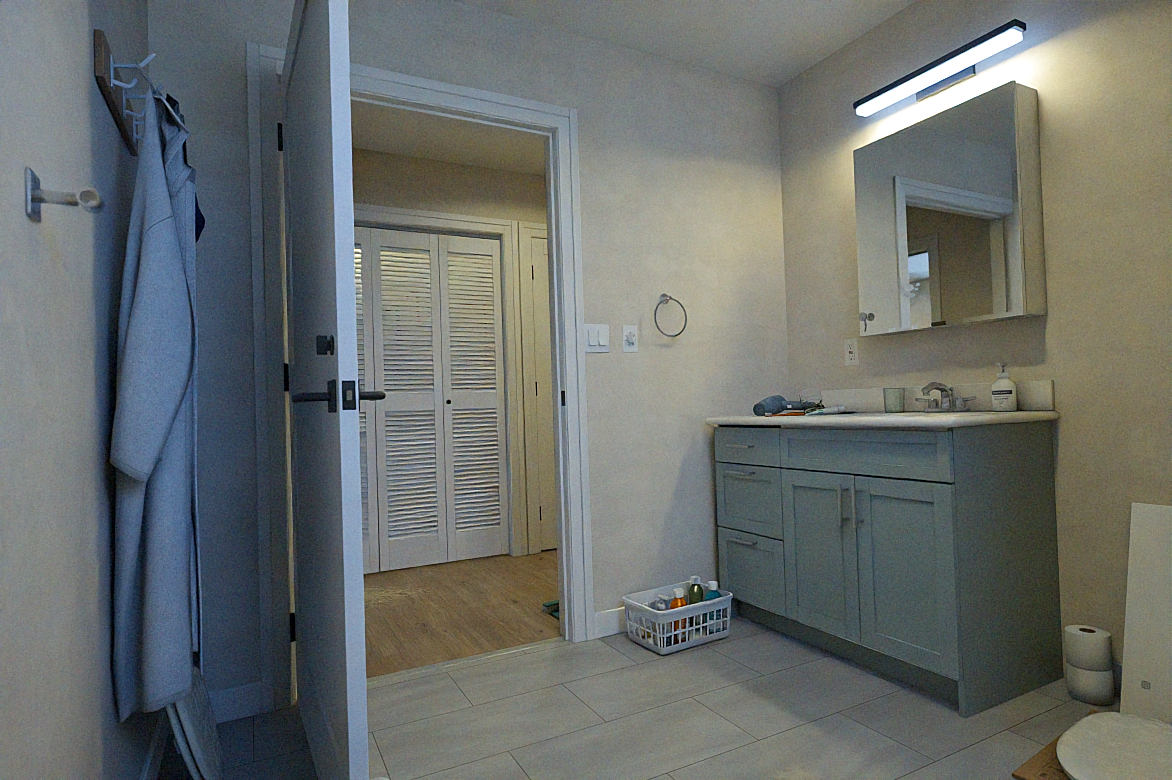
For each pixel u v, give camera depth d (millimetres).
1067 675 1954
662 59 2806
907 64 2508
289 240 1979
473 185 3979
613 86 2685
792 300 3062
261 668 2005
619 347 2660
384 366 3755
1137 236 1873
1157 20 1822
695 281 2852
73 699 969
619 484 2640
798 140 3008
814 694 2009
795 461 2349
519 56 2491
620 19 2526
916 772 1575
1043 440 2055
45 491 861
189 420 1306
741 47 2754
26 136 820
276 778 1642
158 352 1208
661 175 2785
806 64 2912
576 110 2582
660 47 2733
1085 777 1443
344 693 1222
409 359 3812
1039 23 2091
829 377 2877
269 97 2070
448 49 2360
